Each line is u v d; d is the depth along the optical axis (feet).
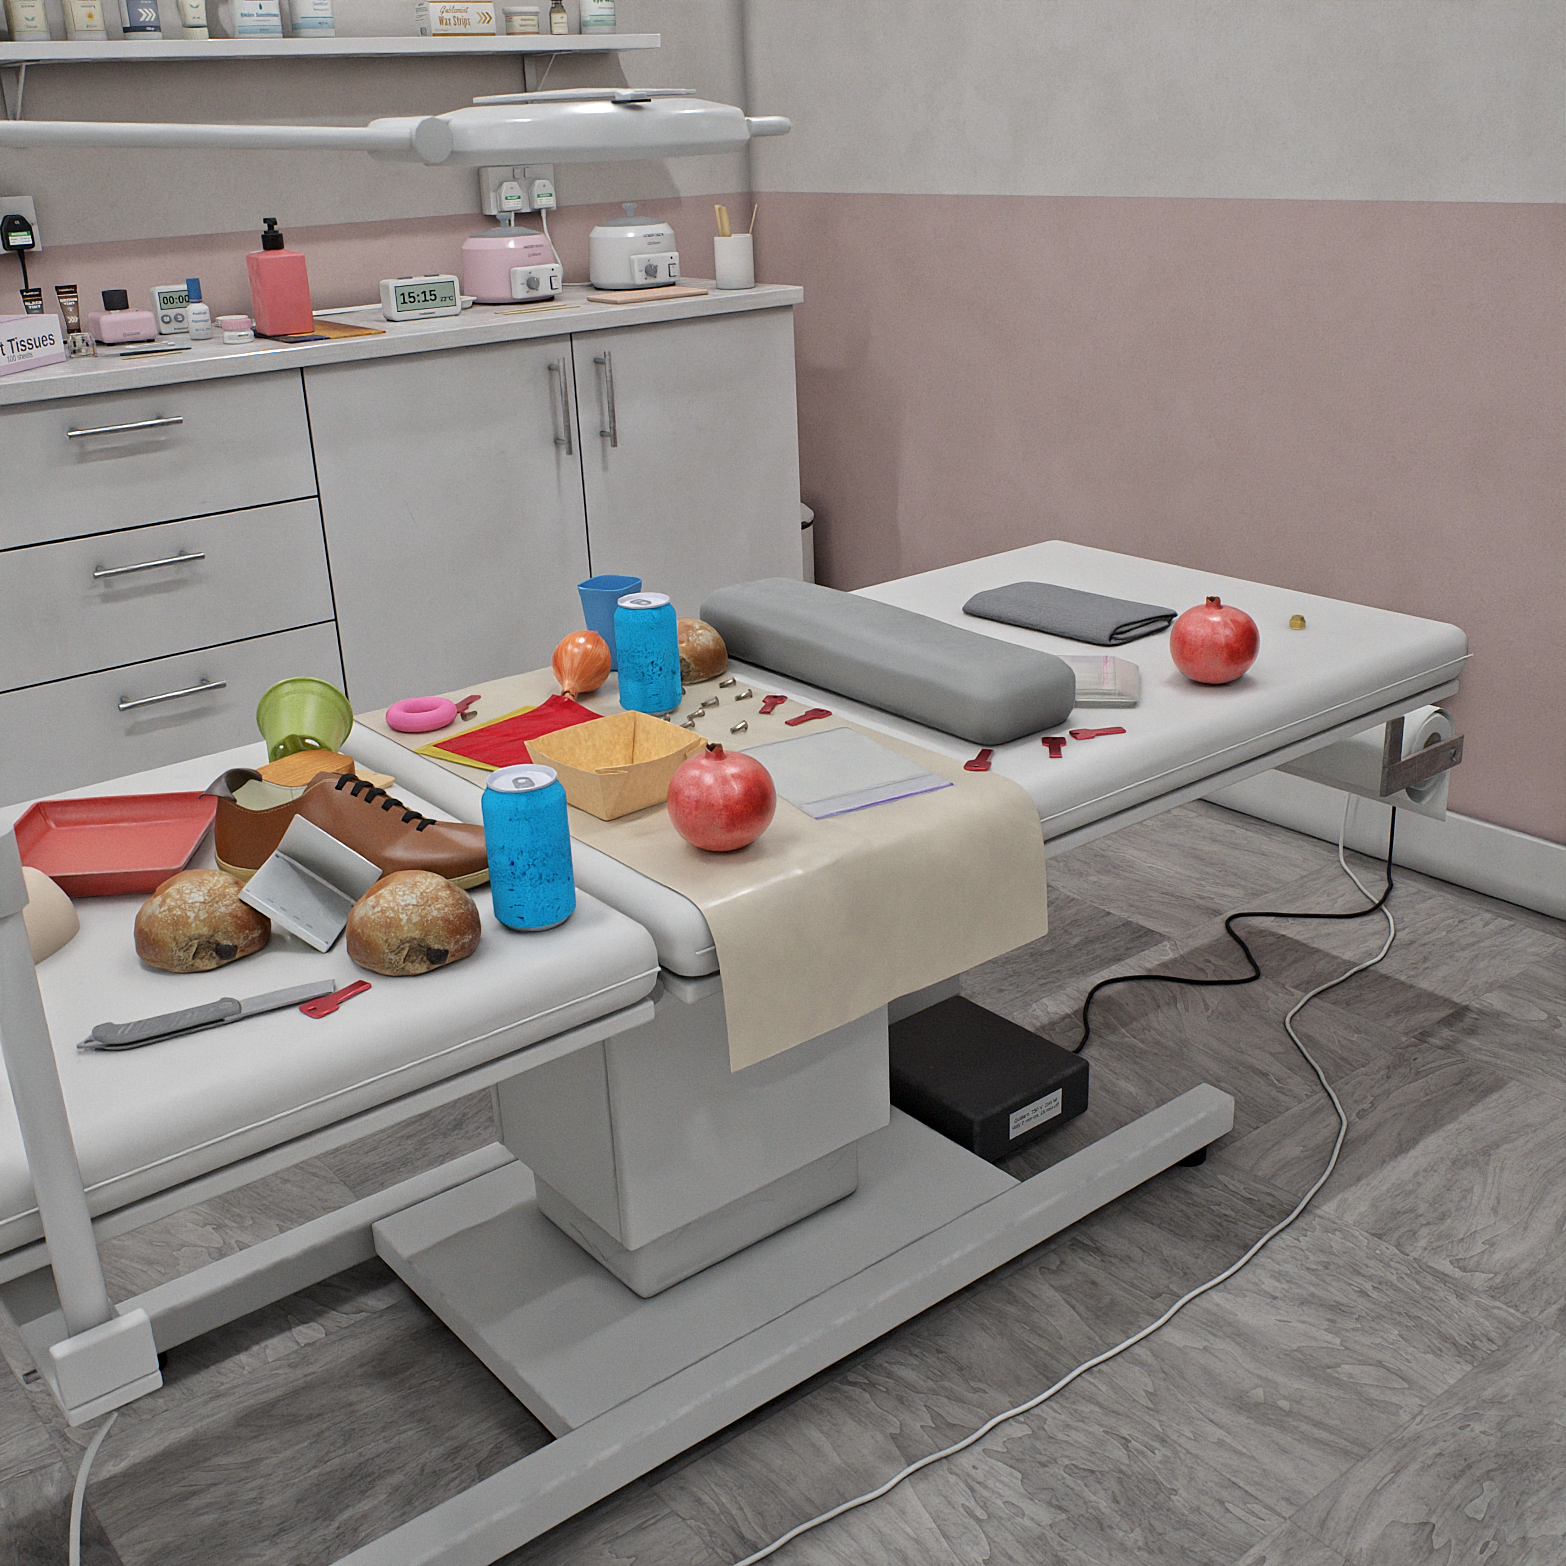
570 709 6.064
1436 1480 5.301
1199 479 9.894
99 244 9.742
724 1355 5.612
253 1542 5.262
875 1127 6.256
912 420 11.653
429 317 9.921
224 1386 5.921
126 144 3.032
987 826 5.172
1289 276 9.094
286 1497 5.429
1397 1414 5.570
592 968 4.398
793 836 4.990
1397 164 8.464
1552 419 8.178
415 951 4.266
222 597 9.025
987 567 7.781
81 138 2.978
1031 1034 7.270
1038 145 10.198
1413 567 8.959
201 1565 5.186
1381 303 8.719
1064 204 10.154
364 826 4.713
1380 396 8.856
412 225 10.862
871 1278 5.949
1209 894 9.218
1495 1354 5.812
